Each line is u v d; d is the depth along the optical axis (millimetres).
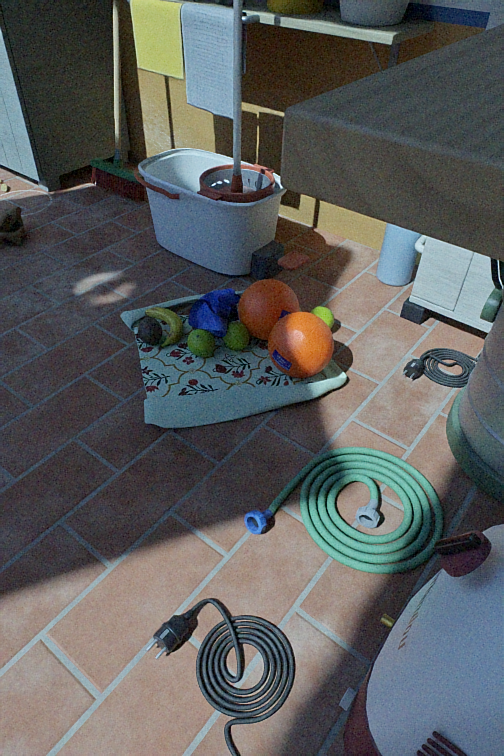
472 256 1219
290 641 803
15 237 1647
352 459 1050
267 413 1153
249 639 804
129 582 866
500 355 845
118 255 1635
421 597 575
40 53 1704
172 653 787
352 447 1067
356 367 1270
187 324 1357
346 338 1352
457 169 117
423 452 1081
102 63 1891
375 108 137
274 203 1449
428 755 463
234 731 716
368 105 138
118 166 1883
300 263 1461
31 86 1728
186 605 840
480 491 1012
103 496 988
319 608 841
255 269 1525
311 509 960
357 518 946
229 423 1129
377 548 904
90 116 1946
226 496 993
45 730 712
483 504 991
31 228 1752
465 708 409
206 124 1856
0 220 1651
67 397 1177
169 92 1885
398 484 1014
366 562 900
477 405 925
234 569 887
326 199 143
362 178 133
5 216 1650
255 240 1474
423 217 128
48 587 858
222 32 1311
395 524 956
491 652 399
